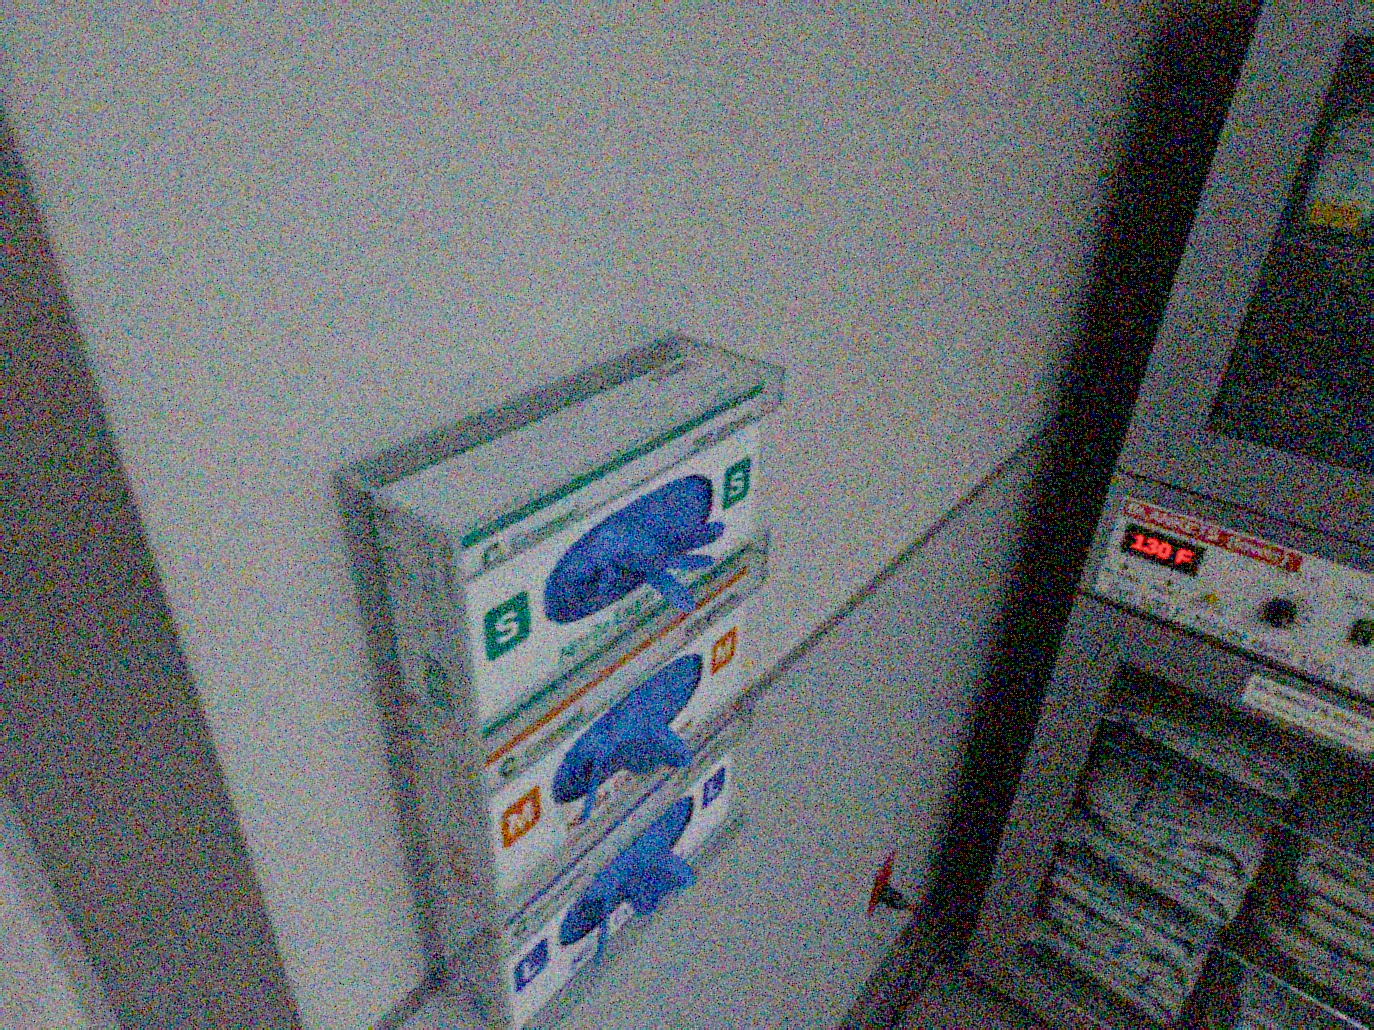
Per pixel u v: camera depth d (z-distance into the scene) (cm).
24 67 29.4
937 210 85.5
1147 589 132.4
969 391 110.0
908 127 75.6
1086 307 137.6
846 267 75.7
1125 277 149.6
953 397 106.4
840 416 84.6
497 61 42.8
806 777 112.1
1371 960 146.2
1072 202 115.3
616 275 54.1
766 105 59.8
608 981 87.5
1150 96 125.2
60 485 33.3
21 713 35.0
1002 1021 189.0
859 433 89.3
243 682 43.7
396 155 40.4
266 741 46.0
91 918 40.4
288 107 36.1
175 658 39.2
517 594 45.4
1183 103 139.7
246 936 47.9
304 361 40.3
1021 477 142.3
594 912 63.7
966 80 80.8
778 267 67.6
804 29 60.1
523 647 47.2
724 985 114.9
